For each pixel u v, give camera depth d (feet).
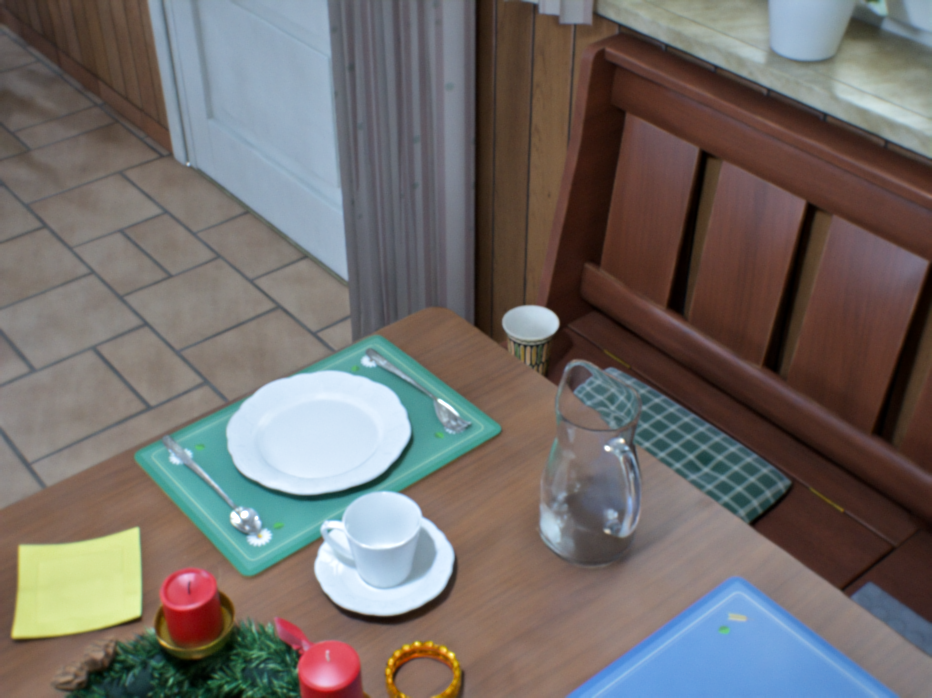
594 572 4.190
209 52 10.286
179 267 10.046
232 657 3.667
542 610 4.059
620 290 6.626
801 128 5.351
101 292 9.767
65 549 4.265
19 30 13.612
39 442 8.362
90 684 3.605
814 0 5.250
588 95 6.134
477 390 4.962
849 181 5.291
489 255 7.986
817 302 5.652
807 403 5.850
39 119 12.127
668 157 6.093
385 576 4.042
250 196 10.634
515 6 6.790
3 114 12.215
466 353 5.155
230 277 9.929
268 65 9.503
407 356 5.112
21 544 4.300
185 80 10.734
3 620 4.032
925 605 5.337
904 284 5.260
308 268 10.029
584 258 6.777
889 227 5.206
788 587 4.135
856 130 5.325
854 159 5.132
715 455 5.937
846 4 5.290
